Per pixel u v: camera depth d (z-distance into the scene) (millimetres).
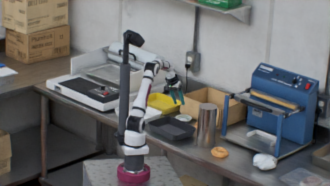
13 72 5111
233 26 4779
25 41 5459
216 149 4272
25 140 5924
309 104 4291
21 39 5488
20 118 6086
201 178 5258
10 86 5094
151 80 4053
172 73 4371
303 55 4469
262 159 4096
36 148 5802
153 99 4968
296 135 4381
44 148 5272
